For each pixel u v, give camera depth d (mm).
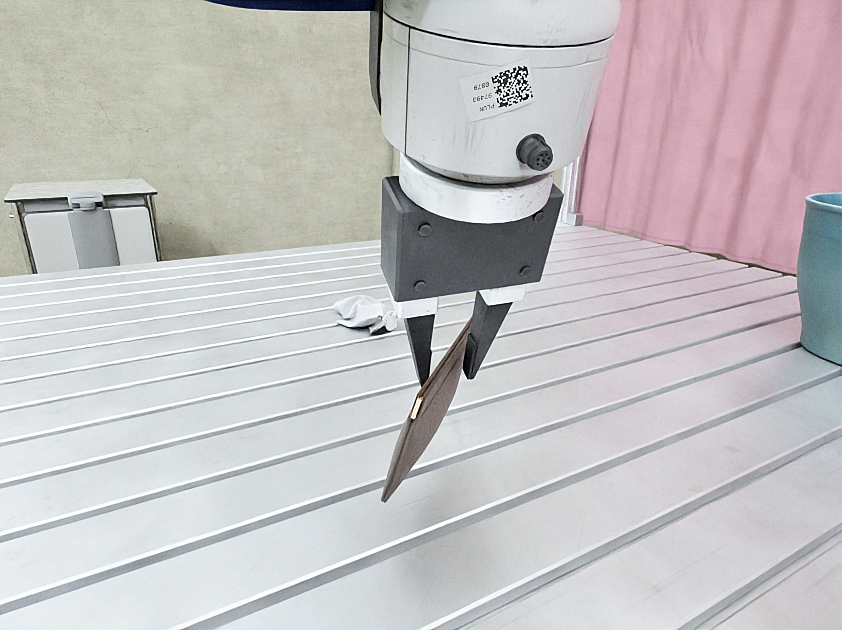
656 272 892
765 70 899
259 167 2558
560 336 624
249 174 2547
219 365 537
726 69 951
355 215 2869
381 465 389
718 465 396
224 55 2336
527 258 266
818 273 549
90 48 2112
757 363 564
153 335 608
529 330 649
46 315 658
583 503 354
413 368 538
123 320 647
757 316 700
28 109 2085
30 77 2056
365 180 2830
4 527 325
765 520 342
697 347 601
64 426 429
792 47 841
